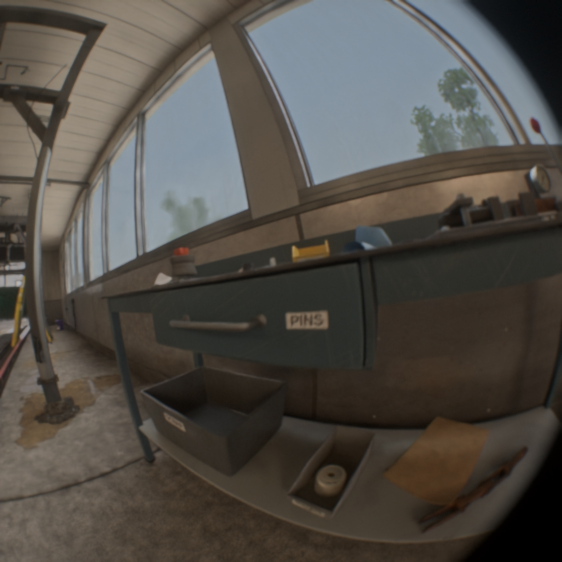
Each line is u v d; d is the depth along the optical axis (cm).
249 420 55.0
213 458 51.7
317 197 83.2
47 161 128.2
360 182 69.0
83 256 384.8
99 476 62.8
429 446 29.4
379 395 65.6
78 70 93.5
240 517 44.2
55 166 296.3
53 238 673.0
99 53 117.7
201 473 51.5
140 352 211.5
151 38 119.0
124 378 81.9
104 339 309.3
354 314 21.9
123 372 82.1
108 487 56.6
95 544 23.2
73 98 169.1
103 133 261.0
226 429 76.0
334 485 31.6
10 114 134.2
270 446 61.9
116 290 247.6
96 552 19.6
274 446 61.4
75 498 43.7
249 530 37.2
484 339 33.6
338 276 23.2
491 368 28.5
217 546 30.9
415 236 47.3
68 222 573.2
